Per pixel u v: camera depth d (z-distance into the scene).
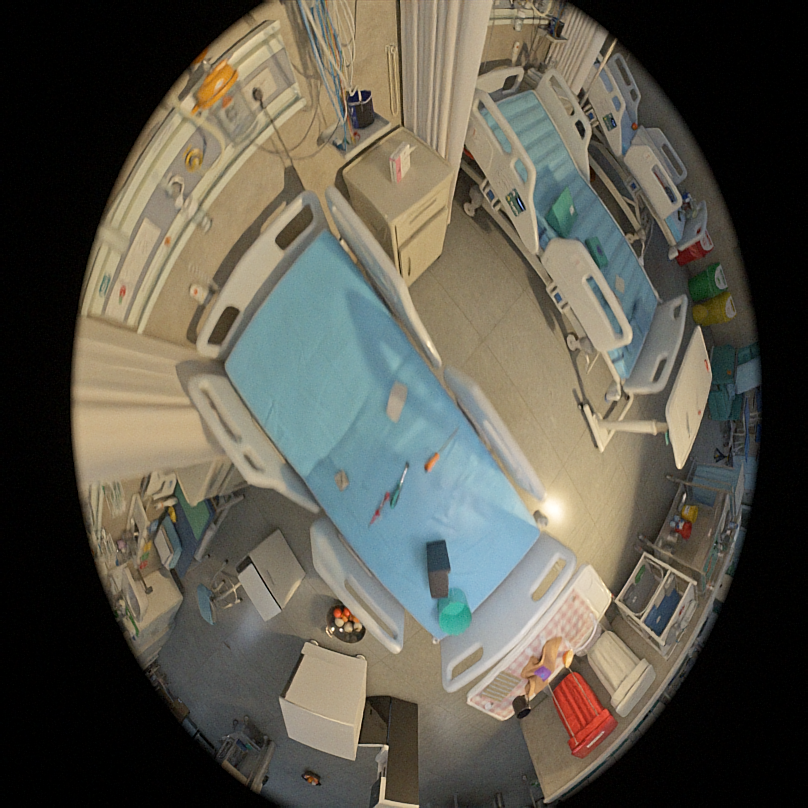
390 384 1.086
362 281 1.008
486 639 0.880
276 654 1.615
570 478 1.694
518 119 0.985
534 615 0.781
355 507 1.068
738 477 0.884
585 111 1.172
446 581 0.845
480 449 1.080
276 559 1.441
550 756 0.982
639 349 1.122
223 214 0.643
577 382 1.722
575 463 1.698
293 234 1.065
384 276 0.907
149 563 1.198
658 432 1.709
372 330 1.045
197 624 1.601
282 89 0.439
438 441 1.078
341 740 0.958
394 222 0.975
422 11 0.389
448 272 1.747
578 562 1.665
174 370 0.692
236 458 0.766
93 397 0.249
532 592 0.903
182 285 0.649
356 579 0.973
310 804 1.420
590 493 1.689
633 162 1.085
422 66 0.621
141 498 0.841
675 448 0.787
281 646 1.621
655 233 1.804
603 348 1.145
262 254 0.832
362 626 1.609
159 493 0.976
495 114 0.767
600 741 0.719
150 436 0.497
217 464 0.992
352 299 1.007
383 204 0.971
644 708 0.641
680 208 1.074
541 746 1.141
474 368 1.721
